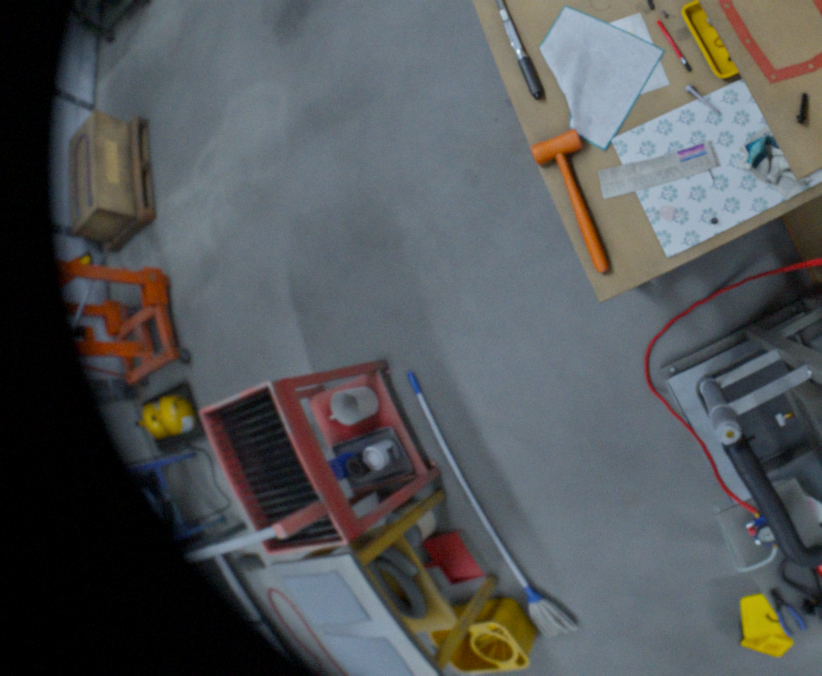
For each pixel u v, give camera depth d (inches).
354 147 87.41
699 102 51.78
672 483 77.02
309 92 89.54
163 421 66.84
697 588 72.82
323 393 74.54
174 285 81.35
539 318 82.18
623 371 80.68
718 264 83.97
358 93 89.40
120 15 95.71
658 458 77.89
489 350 81.05
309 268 83.06
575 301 82.76
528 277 83.42
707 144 50.97
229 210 84.87
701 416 75.63
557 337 81.63
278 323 80.85
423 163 86.88
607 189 50.24
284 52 91.34
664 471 77.44
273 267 82.90
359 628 41.36
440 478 76.37
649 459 77.85
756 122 51.42
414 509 65.35
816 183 50.31
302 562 43.05
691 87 51.60
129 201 77.56
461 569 72.54
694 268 83.84
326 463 50.78
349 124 88.25
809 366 41.87
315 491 46.86
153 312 73.72
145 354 66.22
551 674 67.76
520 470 77.13
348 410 71.29
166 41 92.99
